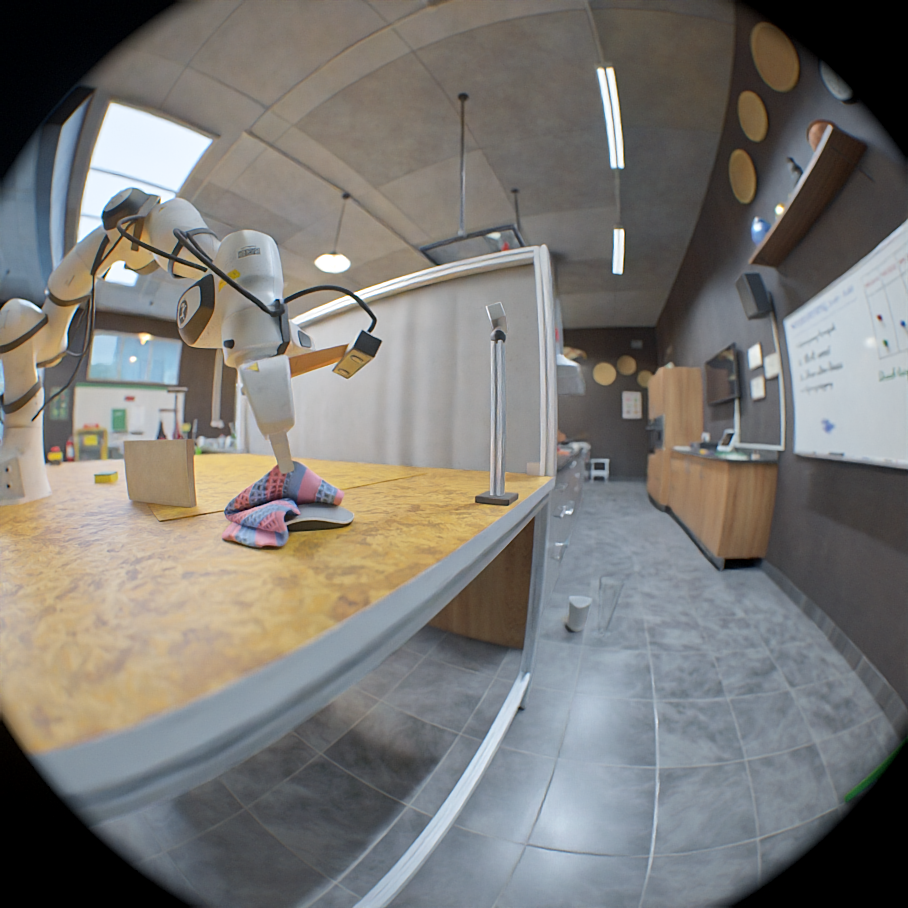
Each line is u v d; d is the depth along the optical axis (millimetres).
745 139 773
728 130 886
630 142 1553
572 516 2695
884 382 427
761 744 354
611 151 1692
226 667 97
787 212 674
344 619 162
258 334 275
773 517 1531
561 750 660
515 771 595
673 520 3243
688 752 489
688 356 3824
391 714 850
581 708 846
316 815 362
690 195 1967
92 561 131
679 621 1286
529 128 1648
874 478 527
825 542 869
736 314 2036
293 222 2809
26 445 169
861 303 472
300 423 1397
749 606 1201
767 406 1686
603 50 673
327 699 148
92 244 202
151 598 126
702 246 2428
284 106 1128
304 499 347
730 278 1977
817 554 924
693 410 3406
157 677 69
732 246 1736
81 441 2807
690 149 1359
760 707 514
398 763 624
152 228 256
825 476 948
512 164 2147
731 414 2435
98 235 205
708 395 2937
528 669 867
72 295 213
